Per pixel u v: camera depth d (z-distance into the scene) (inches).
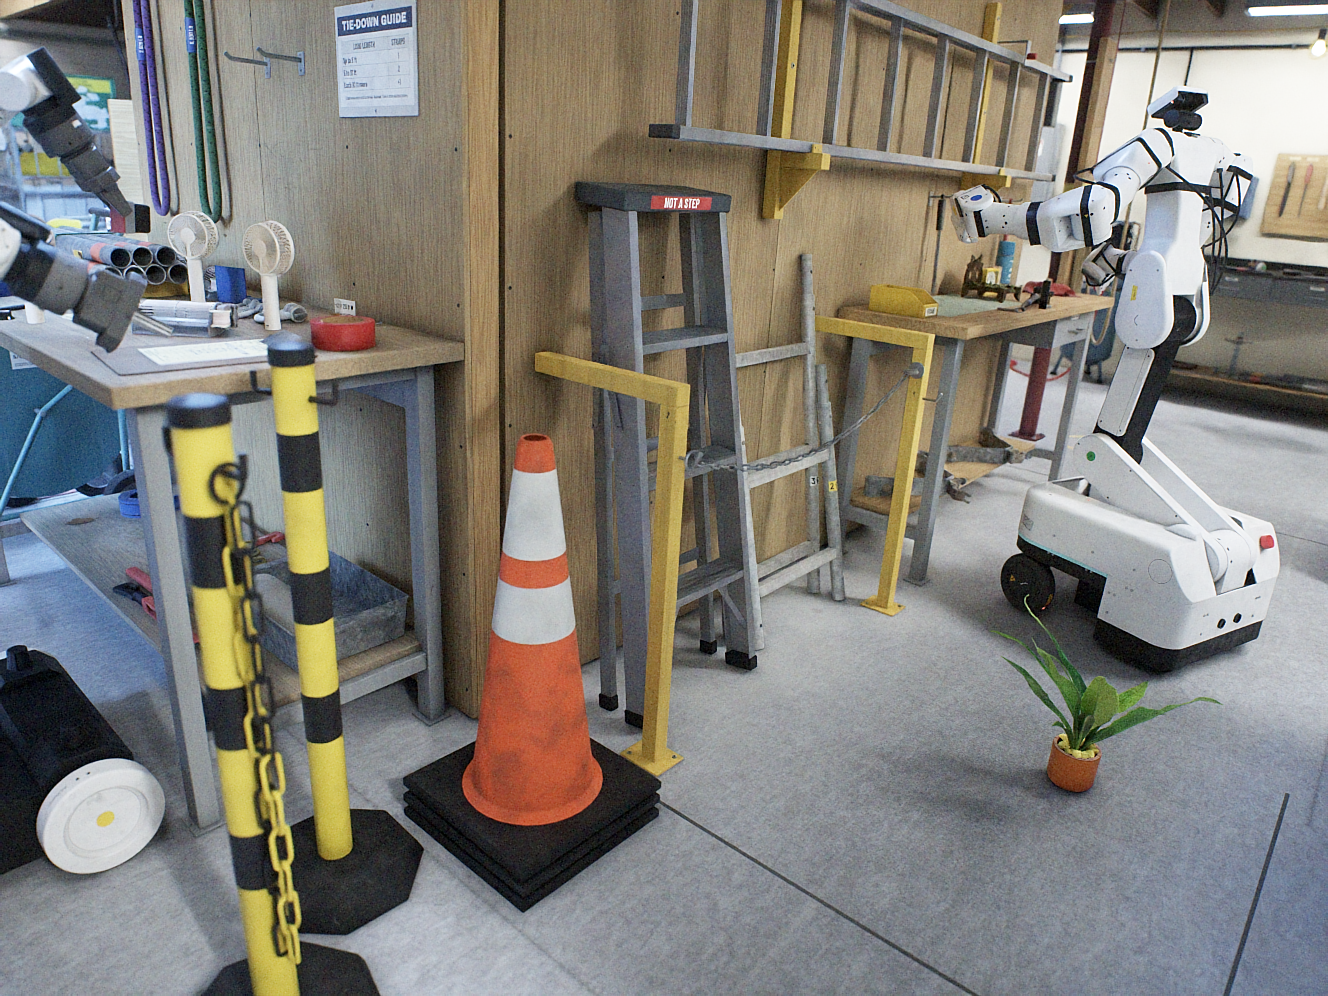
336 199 76.68
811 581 109.08
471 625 77.12
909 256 120.97
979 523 135.92
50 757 59.55
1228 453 183.32
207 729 76.94
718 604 105.42
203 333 66.61
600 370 69.68
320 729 56.76
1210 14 223.04
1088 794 74.70
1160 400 230.28
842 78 98.06
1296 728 85.57
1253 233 227.70
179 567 58.90
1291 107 216.26
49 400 110.09
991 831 69.81
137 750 73.55
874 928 59.97
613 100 73.75
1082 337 140.86
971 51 114.15
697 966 56.34
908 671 92.85
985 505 143.99
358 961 53.38
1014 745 81.07
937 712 85.72
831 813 71.06
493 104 65.09
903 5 103.71
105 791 59.68
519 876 58.85
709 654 94.18
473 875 62.74
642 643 78.24
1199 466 172.70
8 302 77.16
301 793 69.86
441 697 80.05
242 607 38.91
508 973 55.06
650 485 75.96
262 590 77.50
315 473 51.68
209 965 54.11
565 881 62.52
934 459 108.50
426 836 66.18
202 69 84.70
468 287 67.76
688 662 92.40
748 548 92.96
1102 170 87.14
